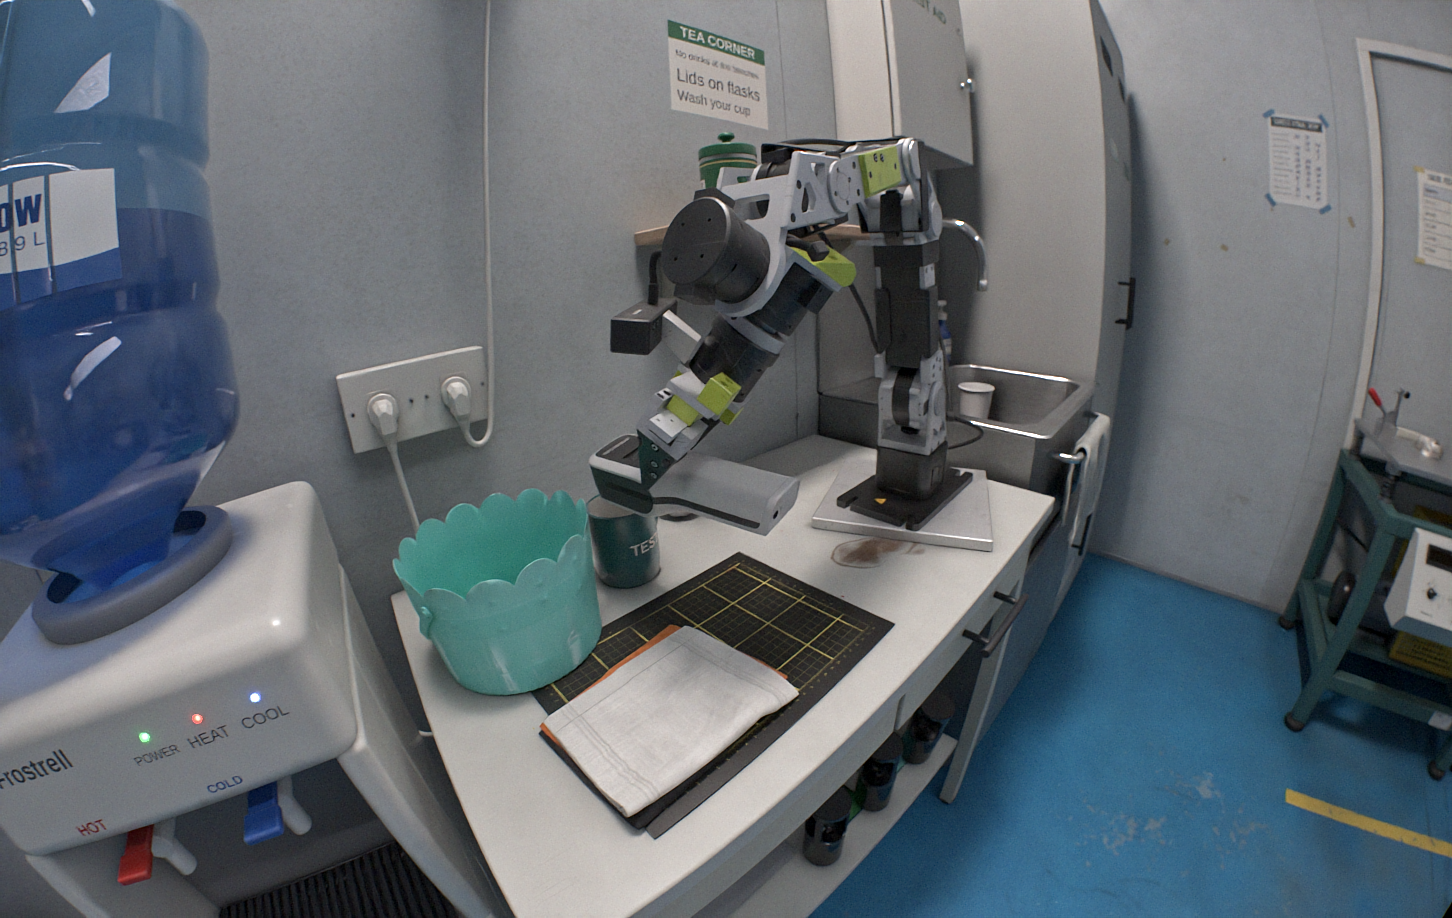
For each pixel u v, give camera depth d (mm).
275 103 353
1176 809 730
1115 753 931
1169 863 623
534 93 540
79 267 127
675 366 785
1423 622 410
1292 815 556
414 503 565
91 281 135
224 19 277
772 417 958
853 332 1062
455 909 327
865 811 761
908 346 598
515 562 543
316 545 344
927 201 502
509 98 522
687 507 433
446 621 365
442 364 525
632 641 472
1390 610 520
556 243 615
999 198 1089
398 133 453
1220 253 1144
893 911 721
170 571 212
